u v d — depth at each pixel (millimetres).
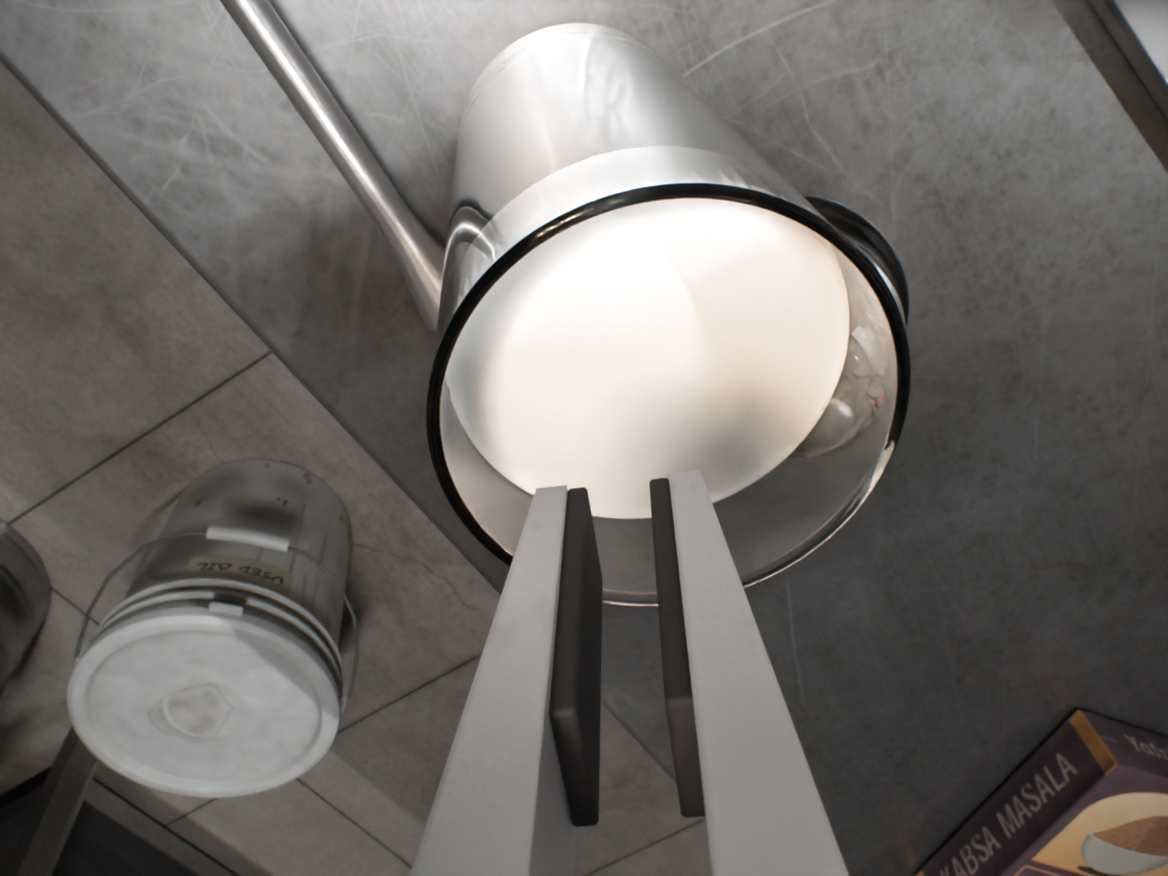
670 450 163
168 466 1309
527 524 90
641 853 1835
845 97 263
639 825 1792
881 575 353
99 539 1358
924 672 381
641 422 160
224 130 252
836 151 270
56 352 1210
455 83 251
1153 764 386
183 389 1253
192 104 248
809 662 372
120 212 1129
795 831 54
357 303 280
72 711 1052
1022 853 398
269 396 1270
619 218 141
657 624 354
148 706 1072
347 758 1629
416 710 1587
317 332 283
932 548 348
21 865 1220
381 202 250
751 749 60
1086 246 292
